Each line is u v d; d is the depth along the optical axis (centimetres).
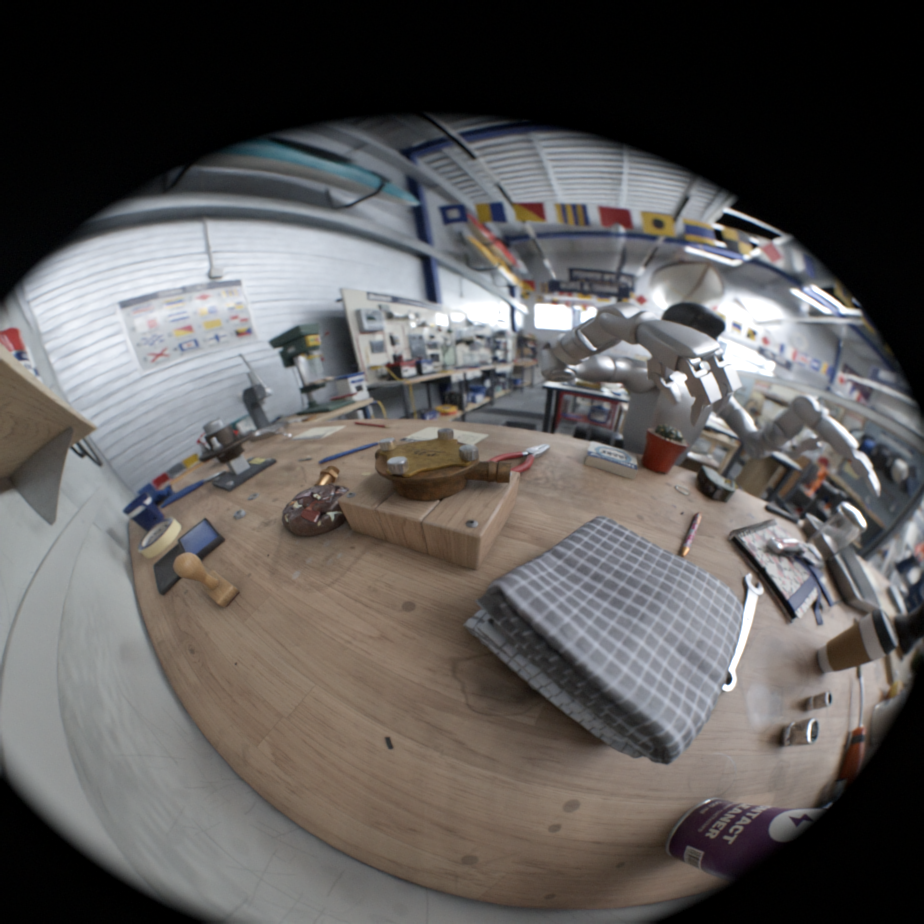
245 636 18.5
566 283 222.4
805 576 10.3
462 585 21.4
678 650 8.5
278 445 61.4
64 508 14.8
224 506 38.1
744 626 11.4
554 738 10.7
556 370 31.3
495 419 313.6
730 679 8.8
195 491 48.3
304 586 22.7
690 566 12.1
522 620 11.8
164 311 41.5
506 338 345.2
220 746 9.9
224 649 17.4
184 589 23.4
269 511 34.0
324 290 115.0
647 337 12.7
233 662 16.4
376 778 9.6
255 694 14.2
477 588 21.0
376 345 172.5
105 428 57.2
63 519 13.6
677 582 11.4
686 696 6.3
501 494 21.9
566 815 5.7
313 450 51.5
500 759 10.2
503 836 5.2
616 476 32.5
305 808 7.0
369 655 17.2
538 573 13.9
